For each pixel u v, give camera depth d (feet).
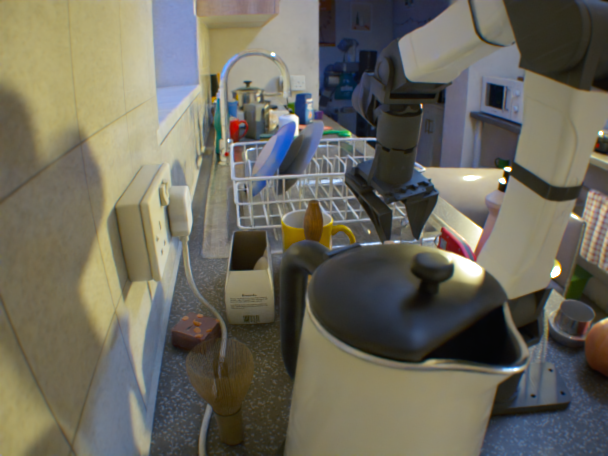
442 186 6.085
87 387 0.821
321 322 0.689
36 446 0.548
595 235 5.302
